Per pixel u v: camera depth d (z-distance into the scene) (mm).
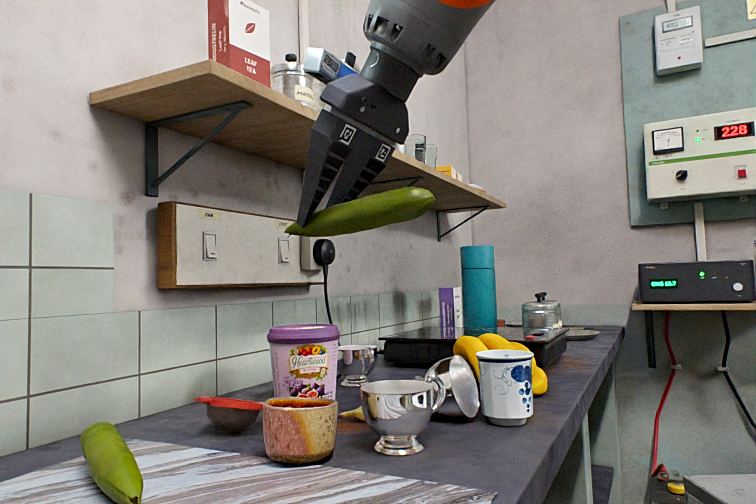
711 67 1876
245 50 751
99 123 746
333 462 543
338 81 530
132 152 791
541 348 998
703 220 1860
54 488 494
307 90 869
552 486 1143
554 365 1106
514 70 2206
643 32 1977
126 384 747
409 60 535
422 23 509
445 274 1945
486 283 1401
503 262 2193
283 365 799
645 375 1945
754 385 1800
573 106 2095
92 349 705
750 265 1556
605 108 2043
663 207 1920
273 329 815
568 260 2079
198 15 925
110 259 735
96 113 743
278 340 799
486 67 2260
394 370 1101
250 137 906
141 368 770
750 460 1798
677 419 1895
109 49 768
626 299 1982
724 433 1832
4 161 635
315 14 1259
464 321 1426
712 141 1753
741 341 1821
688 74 1906
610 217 2018
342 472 507
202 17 933
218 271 865
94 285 713
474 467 516
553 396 816
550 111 2134
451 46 533
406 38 514
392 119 580
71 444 643
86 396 695
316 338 796
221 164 953
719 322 1850
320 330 803
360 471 508
